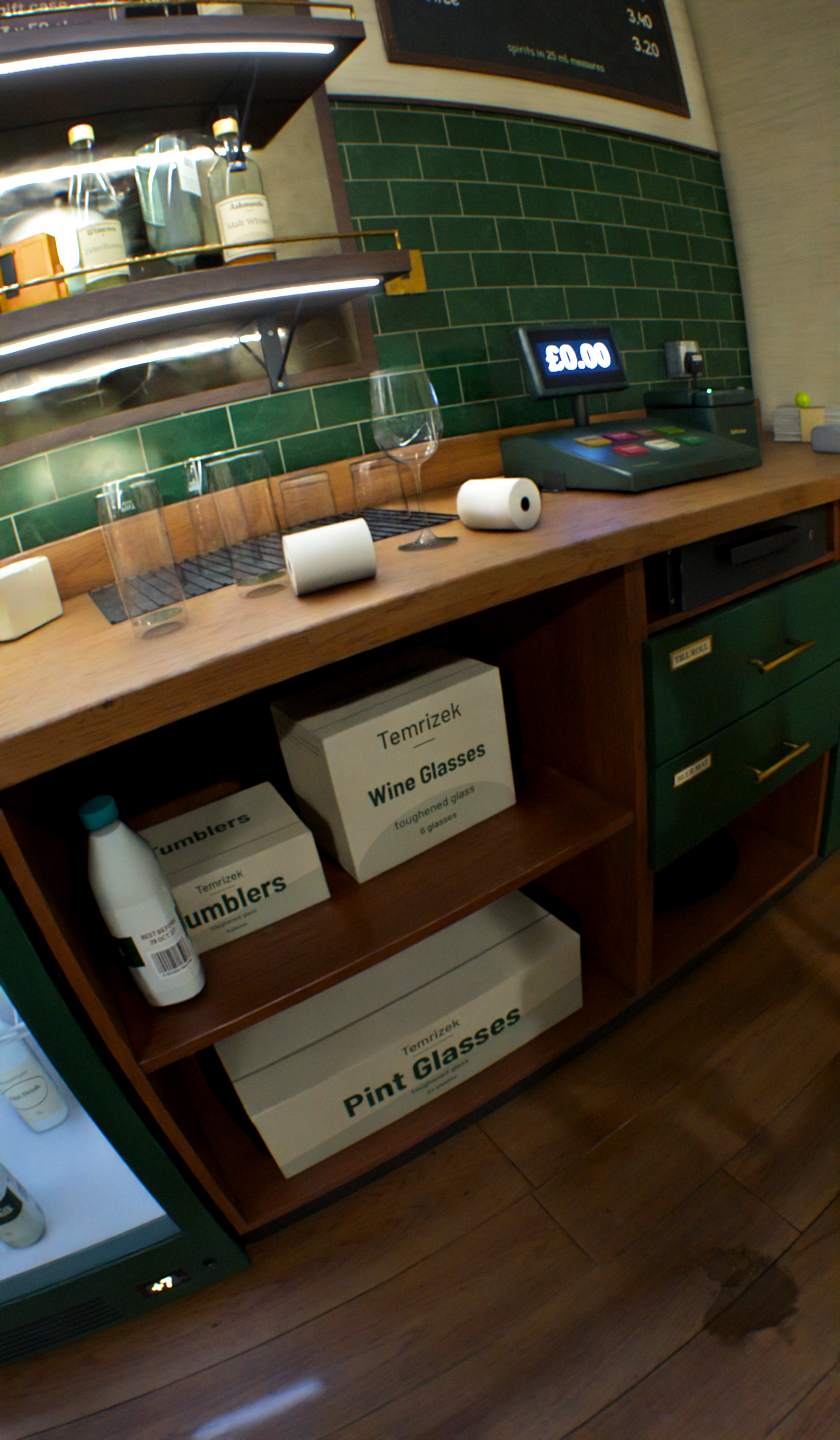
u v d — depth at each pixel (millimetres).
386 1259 900
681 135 1322
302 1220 978
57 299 707
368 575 705
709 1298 745
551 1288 817
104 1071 672
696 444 1066
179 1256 812
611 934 1162
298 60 782
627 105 1227
